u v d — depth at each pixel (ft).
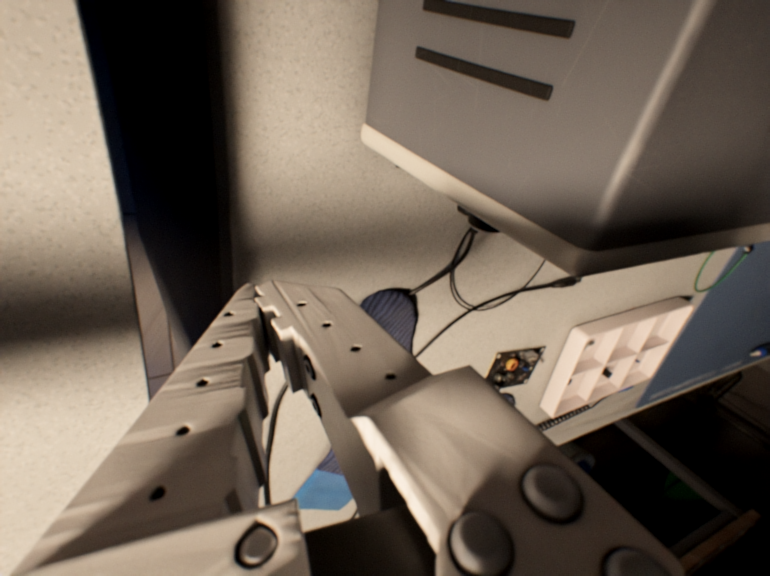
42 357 0.644
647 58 0.417
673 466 6.672
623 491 14.668
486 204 0.597
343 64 0.798
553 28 0.484
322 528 0.182
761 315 2.735
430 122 0.674
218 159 0.835
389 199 0.992
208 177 1.085
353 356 0.269
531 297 1.487
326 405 0.274
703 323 2.368
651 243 0.542
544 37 0.498
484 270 1.290
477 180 0.609
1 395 0.647
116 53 2.157
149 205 2.255
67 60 0.500
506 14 0.531
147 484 0.208
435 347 1.367
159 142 1.618
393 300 1.128
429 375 0.252
